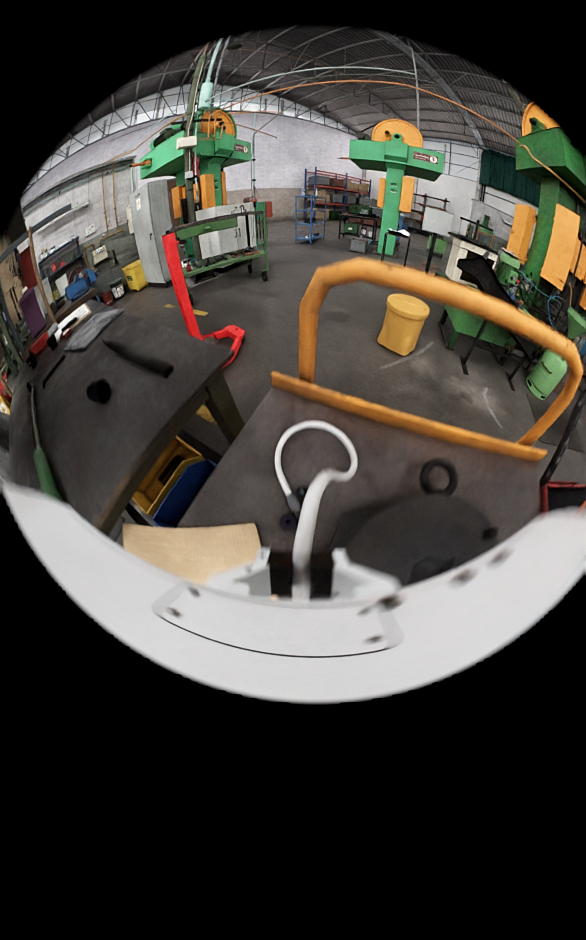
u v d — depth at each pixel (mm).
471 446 257
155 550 131
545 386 1180
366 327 1938
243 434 281
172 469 691
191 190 1962
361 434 288
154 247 2297
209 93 768
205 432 1084
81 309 495
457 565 98
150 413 207
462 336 1945
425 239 9093
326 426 289
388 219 3804
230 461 248
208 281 2871
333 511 208
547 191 612
